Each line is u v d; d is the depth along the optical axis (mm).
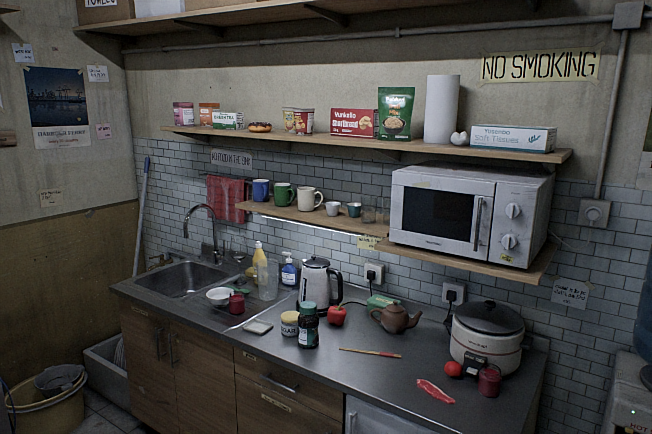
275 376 1683
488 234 1319
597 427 1614
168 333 2027
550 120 1485
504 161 1594
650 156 1355
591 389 1597
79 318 2694
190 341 1944
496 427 1277
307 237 2178
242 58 2162
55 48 2353
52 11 2314
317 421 1609
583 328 1568
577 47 1399
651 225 1393
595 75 1388
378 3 1562
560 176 1505
